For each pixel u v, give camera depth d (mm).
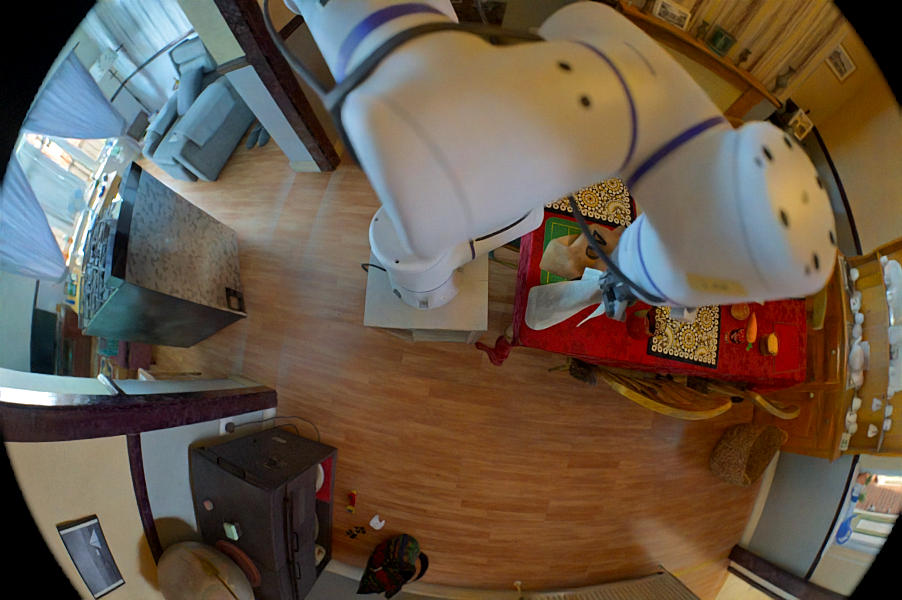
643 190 161
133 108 1326
